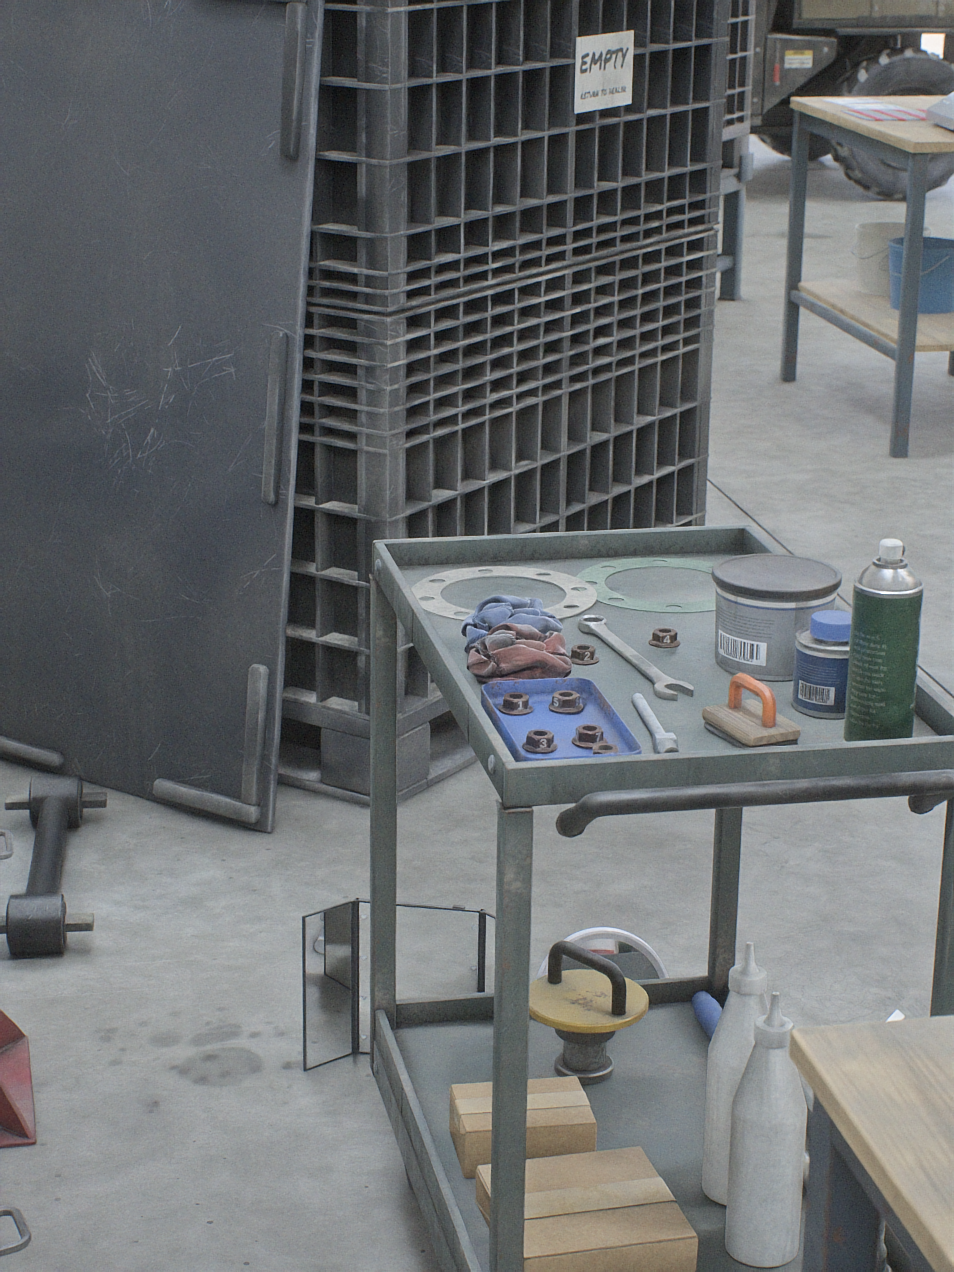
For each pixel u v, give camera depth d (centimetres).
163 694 432.4
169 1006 363.9
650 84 473.3
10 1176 318.6
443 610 280.7
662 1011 320.7
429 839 423.6
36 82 427.7
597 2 445.7
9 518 446.1
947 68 1096.6
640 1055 309.4
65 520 438.8
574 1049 302.1
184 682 429.5
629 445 486.1
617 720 243.0
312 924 339.8
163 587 428.9
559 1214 265.7
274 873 409.3
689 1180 281.5
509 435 448.3
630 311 475.8
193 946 383.0
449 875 409.5
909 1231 148.6
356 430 417.2
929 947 386.2
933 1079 162.5
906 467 666.1
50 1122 331.7
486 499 444.5
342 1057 349.6
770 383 760.2
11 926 374.8
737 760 232.4
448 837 424.5
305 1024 343.5
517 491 461.0
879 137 671.2
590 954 299.8
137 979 372.0
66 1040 353.5
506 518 453.3
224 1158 323.5
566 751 239.3
